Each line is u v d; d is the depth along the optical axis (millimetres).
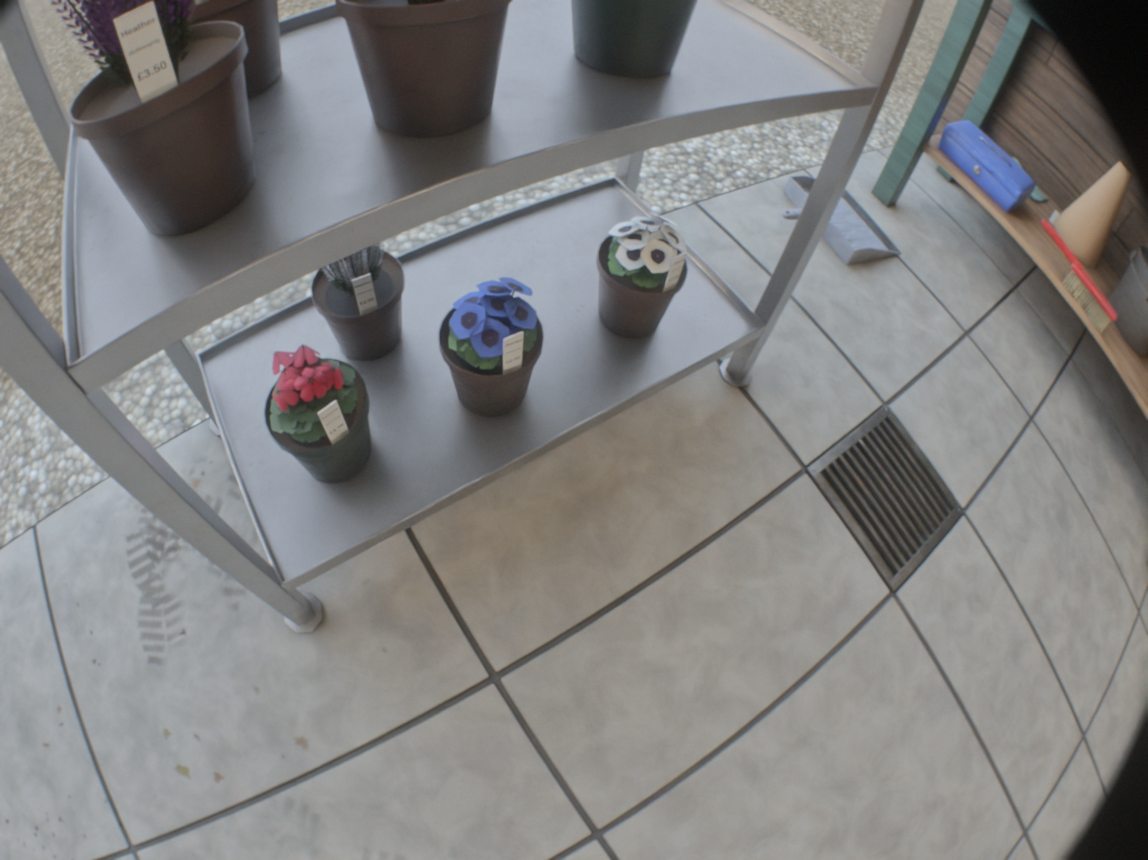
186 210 316
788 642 779
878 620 791
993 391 1006
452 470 730
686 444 918
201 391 809
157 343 300
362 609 788
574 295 861
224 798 653
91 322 303
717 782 691
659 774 698
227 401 766
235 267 320
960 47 796
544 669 761
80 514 825
